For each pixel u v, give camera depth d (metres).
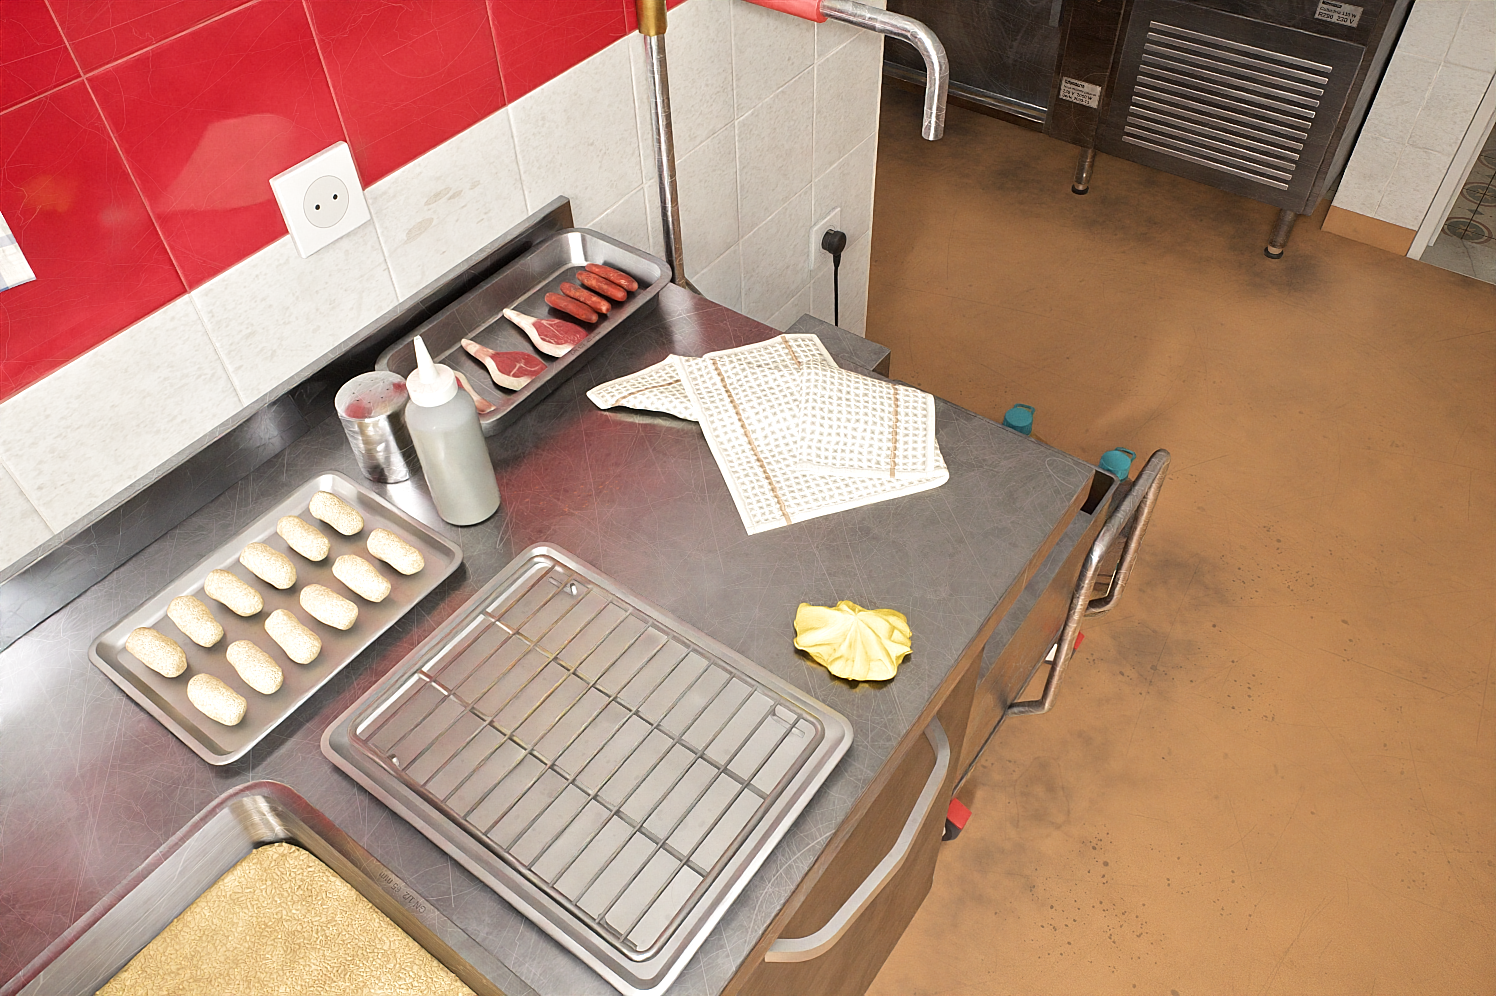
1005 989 1.597
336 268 1.105
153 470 1.024
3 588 0.940
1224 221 2.875
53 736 0.904
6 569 0.947
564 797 0.854
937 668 0.927
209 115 0.931
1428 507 2.196
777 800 0.848
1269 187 2.613
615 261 1.294
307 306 1.096
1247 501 2.219
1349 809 1.770
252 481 1.095
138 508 1.014
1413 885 1.684
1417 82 2.504
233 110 0.946
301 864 0.810
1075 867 1.717
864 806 0.872
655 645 0.948
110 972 0.757
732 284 1.745
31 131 0.824
